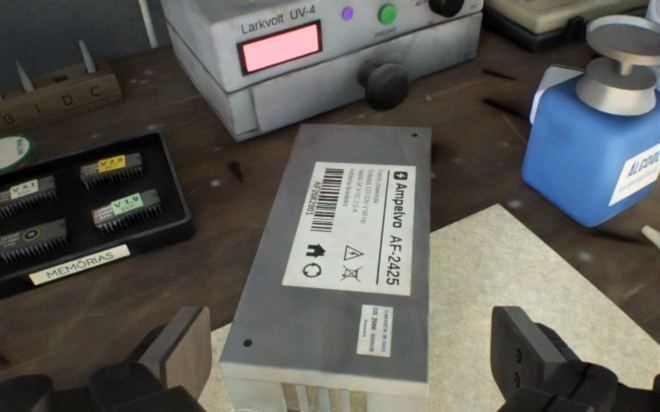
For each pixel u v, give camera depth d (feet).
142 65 1.522
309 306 0.687
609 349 0.768
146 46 1.786
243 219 1.033
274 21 1.065
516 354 0.426
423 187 0.853
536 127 0.955
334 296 0.697
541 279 0.869
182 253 0.976
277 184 1.104
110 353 0.830
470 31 1.344
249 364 0.629
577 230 0.958
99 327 0.867
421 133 0.967
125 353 0.829
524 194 1.037
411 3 1.204
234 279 0.923
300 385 0.641
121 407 0.298
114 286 0.929
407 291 0.695
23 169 1.117
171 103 1.363
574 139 0.888
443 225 0.988
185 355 0.440
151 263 0.963
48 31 1.617
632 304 0.837
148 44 1.785
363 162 0.912
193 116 1.313
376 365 0.618
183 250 0.982
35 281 0.916
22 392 0.343
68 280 0.945
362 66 1.220
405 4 1.197
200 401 0.749
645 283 0.864
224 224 1.026
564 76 1.160
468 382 0.746
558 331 0.796
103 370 0.375
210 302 0.890
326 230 0.790
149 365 0.394
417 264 0.730
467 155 1.136
